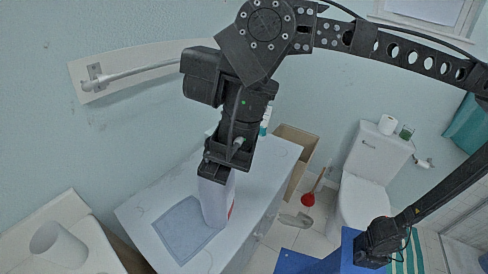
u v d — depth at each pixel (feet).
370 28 0.366
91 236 0.857
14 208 0.550
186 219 1.290
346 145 3.836
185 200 1.454
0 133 0.453
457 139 1.822
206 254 1.053
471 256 1.895
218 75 0.578
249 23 0.415
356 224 2.230
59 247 0.542
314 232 3.515
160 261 0.966
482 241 1.860
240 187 1.617
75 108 0.822
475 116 1.474
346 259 1.235
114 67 0.916
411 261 2.359
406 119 2.615
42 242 0.548
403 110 2.594
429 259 2.257
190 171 1.776
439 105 2.028
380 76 2.651
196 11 1.329
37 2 0.416
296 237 3.448
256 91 0.582
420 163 2.476
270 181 1.685
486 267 1.509
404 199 3.226
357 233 1.453
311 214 3.958
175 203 1.420
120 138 1.204
